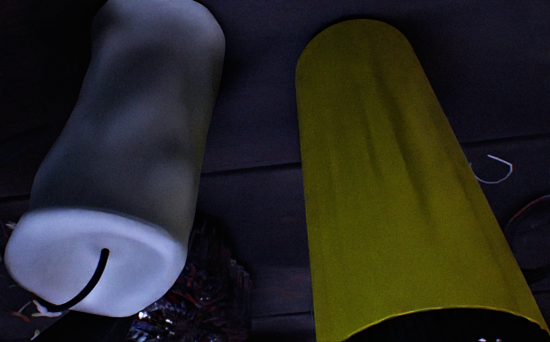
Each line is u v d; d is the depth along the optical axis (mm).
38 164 251
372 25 193
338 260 117
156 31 181
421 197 119
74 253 132
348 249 116
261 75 219
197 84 177
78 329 145
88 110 145
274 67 216
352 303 106
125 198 121
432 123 147
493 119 236
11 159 123
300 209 275
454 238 109
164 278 132
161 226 121
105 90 153
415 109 149
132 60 167
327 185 137
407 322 96
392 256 108
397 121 143
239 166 254
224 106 229
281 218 279
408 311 97
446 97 228
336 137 147
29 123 235
